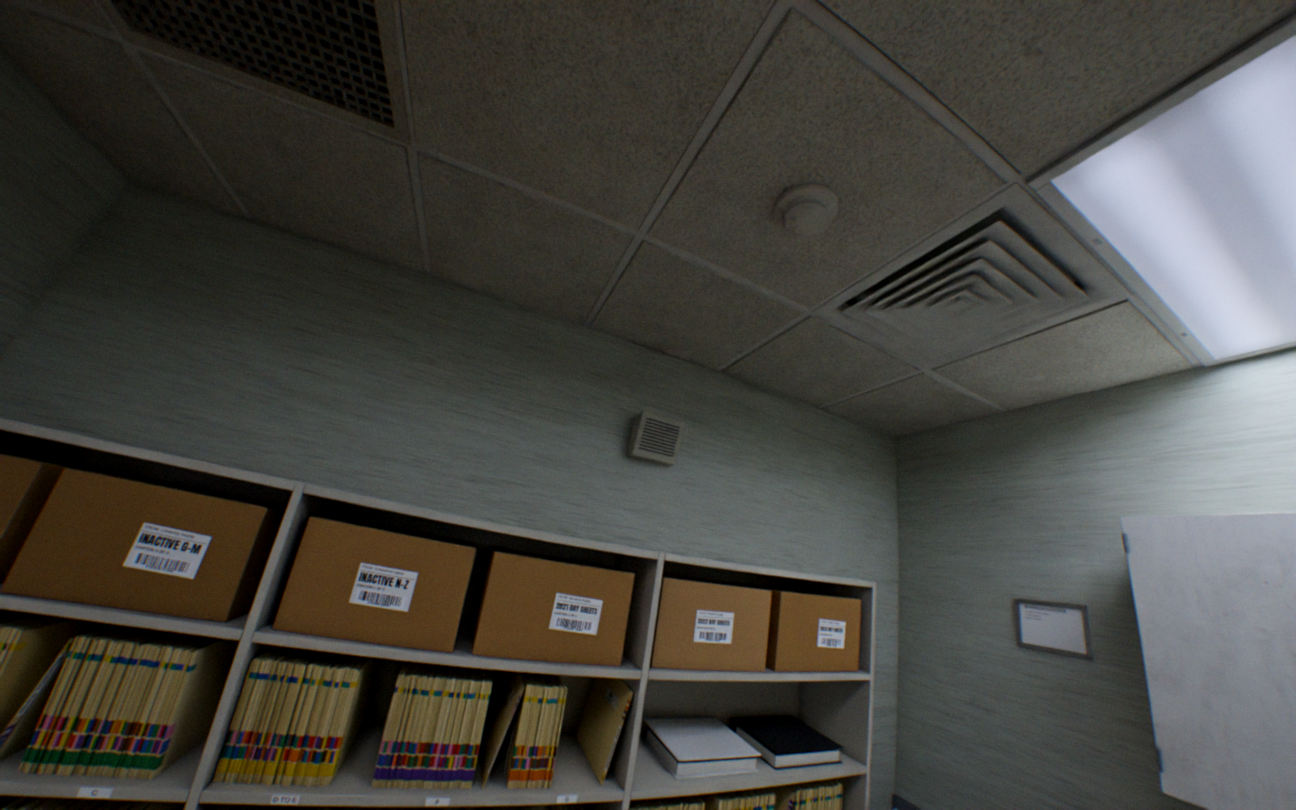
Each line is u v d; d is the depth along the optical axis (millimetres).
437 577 929
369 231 1201
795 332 1398
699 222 1004
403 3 610
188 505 772
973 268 984
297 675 781
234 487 1039
